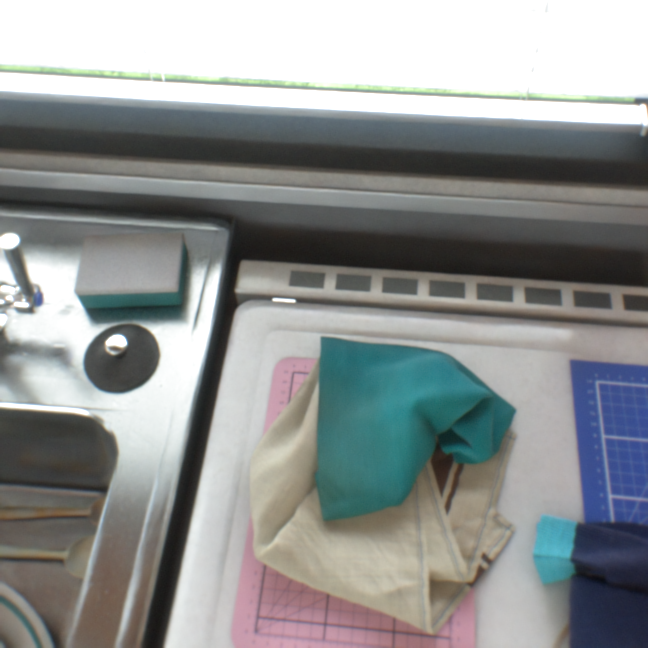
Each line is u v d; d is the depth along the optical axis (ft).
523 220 2.655
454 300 2.554
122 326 2.501
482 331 2.472
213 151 2.562
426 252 2.844
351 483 2.128
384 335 2.478
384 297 2.568
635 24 2.145
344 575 2.021
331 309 2.539
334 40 2.250
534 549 2.020
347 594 2.001
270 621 2.000
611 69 2.243
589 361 2.402
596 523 2.104
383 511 2.137
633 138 2.482
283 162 2.568
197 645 1.973
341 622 1.994
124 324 2.509
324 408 2.268
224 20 2.318
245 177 2.629
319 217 2.751
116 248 2.577
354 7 2.233
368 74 2.361
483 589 2.038
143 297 2.517
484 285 2.583
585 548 2.017
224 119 2.581
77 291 2.486
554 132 2.507
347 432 2.225
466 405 2.215
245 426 2.310
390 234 2.785
